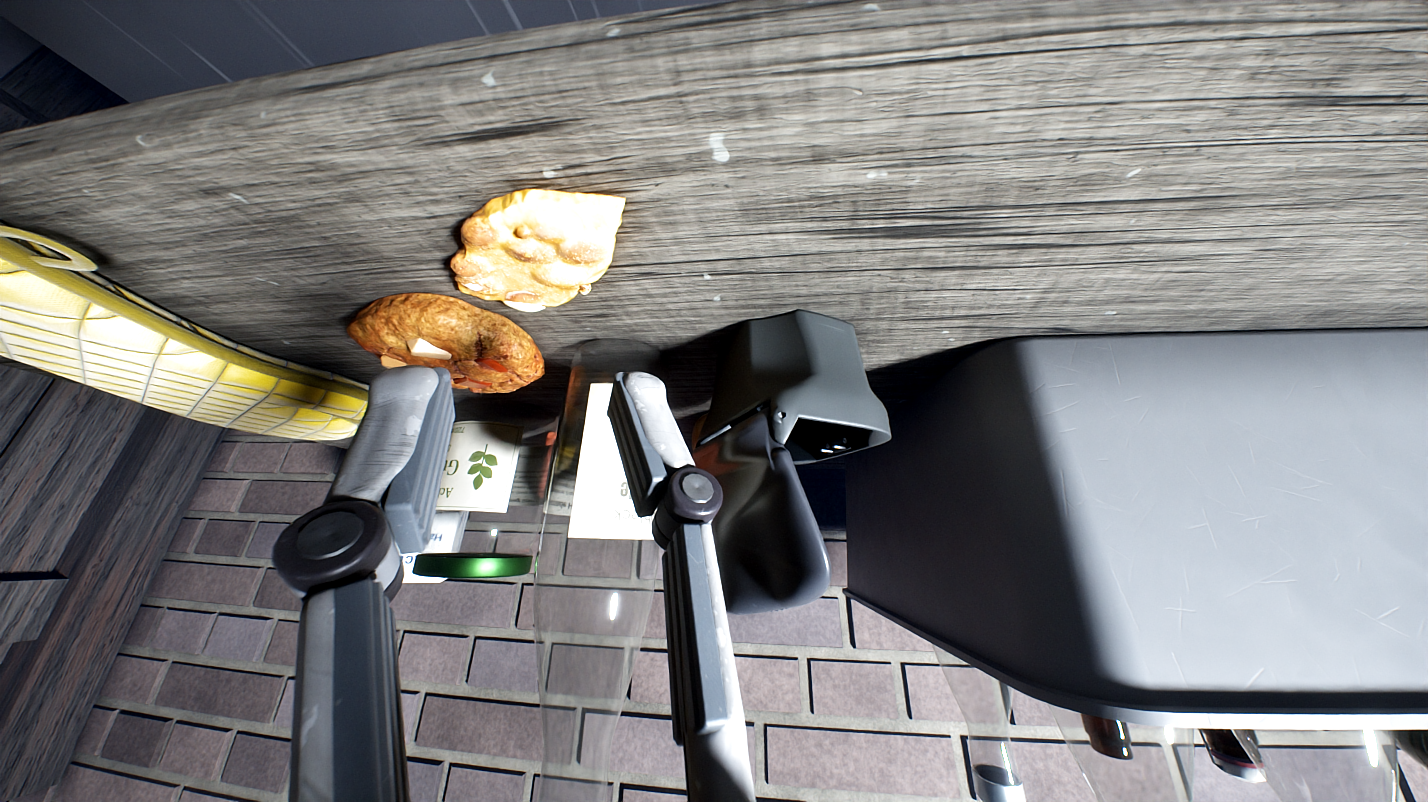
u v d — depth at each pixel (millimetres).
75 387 602
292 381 231
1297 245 127
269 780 510
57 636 542
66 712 544
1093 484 152
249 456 731
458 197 120
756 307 175
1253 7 72
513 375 210
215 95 109
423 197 121
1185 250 132
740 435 158
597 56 89
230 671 574
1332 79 80
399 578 59
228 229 134
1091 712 122
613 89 90
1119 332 186
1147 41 77
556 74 89
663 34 90
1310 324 173
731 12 91
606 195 118
